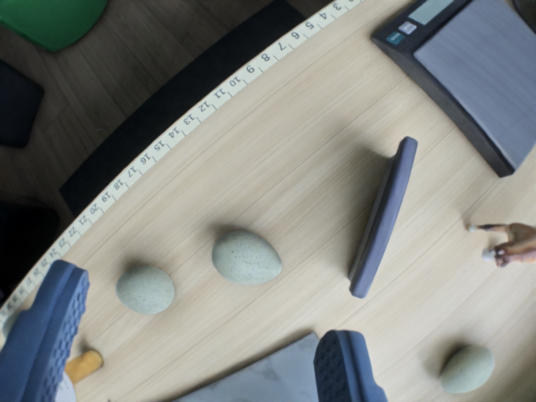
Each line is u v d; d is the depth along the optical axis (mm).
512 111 379
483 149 410
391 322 431
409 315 429
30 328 68
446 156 435
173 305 456
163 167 466
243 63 1369
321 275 442
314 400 420
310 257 444
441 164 435
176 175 464
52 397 66
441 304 426
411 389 422
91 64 1442
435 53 392
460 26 390
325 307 439
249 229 452
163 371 453
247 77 462
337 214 444
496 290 419
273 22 1368
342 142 448
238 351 446
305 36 459
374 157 443
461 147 433
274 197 452
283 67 459
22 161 1453
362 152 445
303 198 448
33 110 1409
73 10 1258
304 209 448
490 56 385
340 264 440
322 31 457
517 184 423
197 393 434
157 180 466
